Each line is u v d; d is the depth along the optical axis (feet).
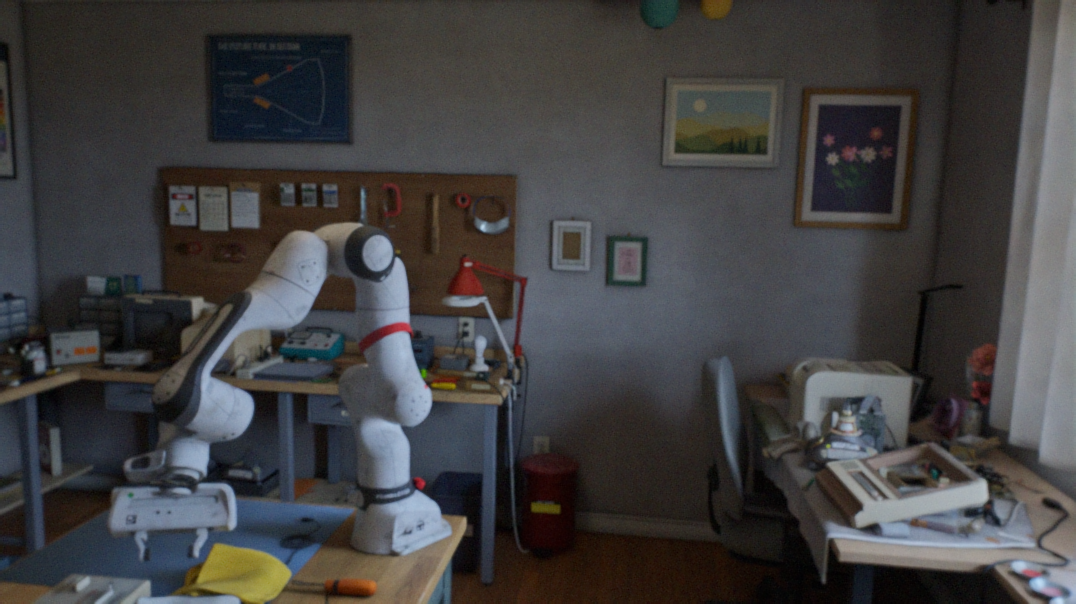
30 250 12.064
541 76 10.784
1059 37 6.837
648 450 11.286
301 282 4.641
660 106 10.624
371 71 11.093
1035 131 7.364
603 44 10.616
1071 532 6.176
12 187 11.662
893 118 10.221
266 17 11.193
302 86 11.229
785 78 10.360
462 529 5.883
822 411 8.251
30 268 12.080
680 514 11.350
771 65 10.362
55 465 11.736
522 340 11.320
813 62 10.287
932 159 10.249
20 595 4.673
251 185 11.305
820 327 10.729
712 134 10.555
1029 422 7.198
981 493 6.001
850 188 10.409
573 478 10.761
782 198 10.570
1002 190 8.579
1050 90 6.965
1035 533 6.137
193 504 4.343
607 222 10.929
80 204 11.973
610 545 11.087
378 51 11.042
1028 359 7.170
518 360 10.924
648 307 11.011
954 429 8.489
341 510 6.035
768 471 8.564
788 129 10.441
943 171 10.251
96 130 11.775
